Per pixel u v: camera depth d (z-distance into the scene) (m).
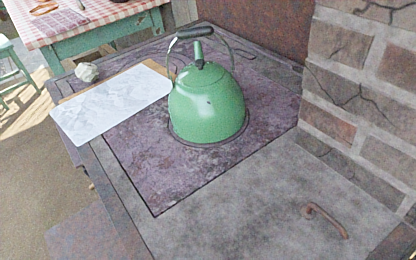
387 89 0.393
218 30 1.095
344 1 0.381
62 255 1.273
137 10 1.359
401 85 0.372
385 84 0.392
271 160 0.611
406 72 0.359
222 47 1.013
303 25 0.814
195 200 0.560
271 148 0.636
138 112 0.791
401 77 0.367
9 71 2.691
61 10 1.416
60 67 1.341
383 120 0.419
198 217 0.532
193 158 0.641
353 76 0.428
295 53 0.893
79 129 0.762
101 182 0.621
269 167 0.598
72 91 0.917
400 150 0.419
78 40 1.333
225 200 0.552
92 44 1.380
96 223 1.373
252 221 0.513
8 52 2.044
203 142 0.663
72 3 1.507
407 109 0.380
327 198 0.529
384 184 0.477
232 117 0.642
